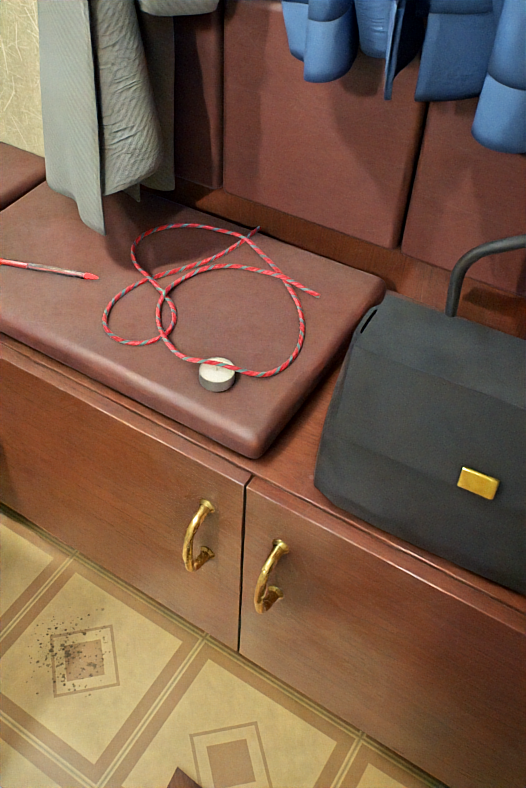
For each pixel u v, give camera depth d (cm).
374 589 79.2
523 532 66.8
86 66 82.7
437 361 64.4
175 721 109.2
